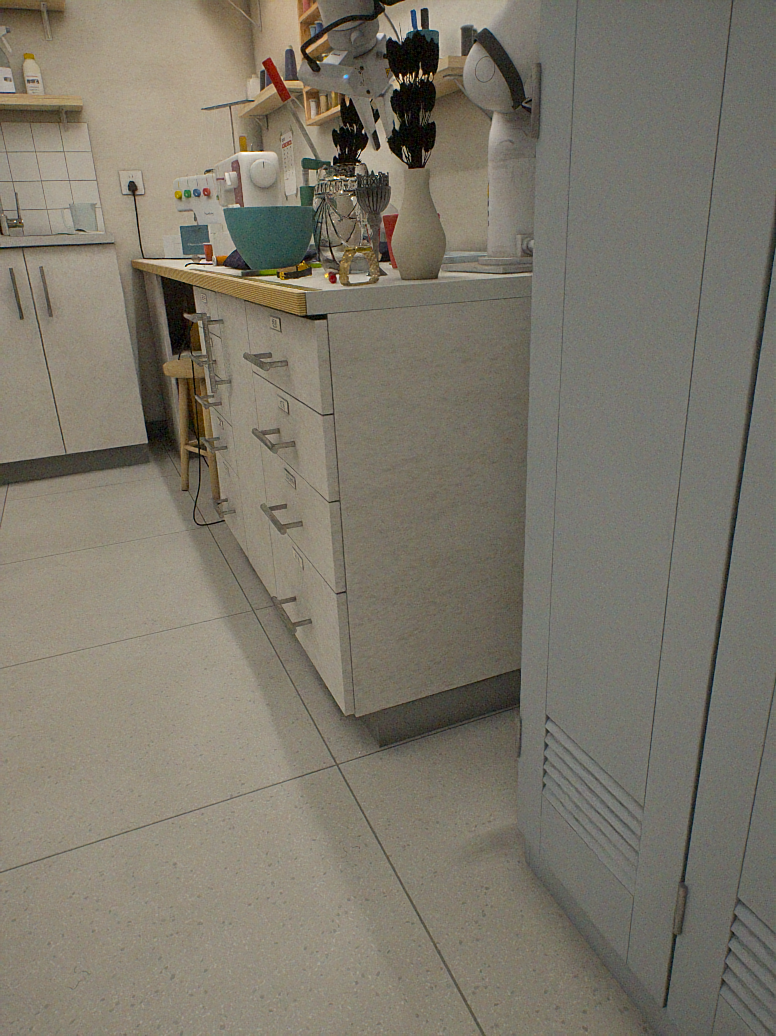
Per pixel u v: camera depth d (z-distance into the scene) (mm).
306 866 1027
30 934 944
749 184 484
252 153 2066
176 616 1724
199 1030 821
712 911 650
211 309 1648
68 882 1018
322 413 1016
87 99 2771
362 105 1134
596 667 746
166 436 3284
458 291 1035
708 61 496
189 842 1077
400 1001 842
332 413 1029
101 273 2595
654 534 631
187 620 1704
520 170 1133
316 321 970
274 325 1158
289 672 1484
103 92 2784
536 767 903
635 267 594
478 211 1618
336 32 1001
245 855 1050
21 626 1710
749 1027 634
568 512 742
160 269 2180
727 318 520
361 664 1178
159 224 3006
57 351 2619
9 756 1275
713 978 665
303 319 1014
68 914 970
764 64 459
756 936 613
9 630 1694
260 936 928
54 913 972
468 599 1223
